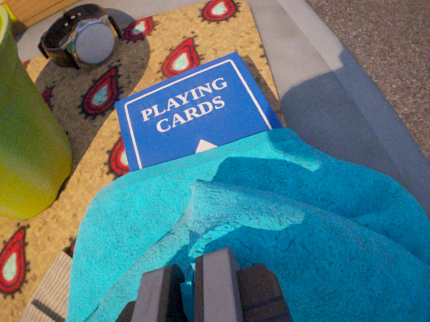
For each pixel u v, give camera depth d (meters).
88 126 0.186
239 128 0.140
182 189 0.128
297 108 0.166
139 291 0.059
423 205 0.129
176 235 0.103
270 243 0.072
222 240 0.071
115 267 0.118
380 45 1.130
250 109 0.144
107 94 0.195
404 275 0.088
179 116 0.150
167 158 0.140
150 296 0.056
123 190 0.134
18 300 0.141
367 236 0.089
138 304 0.055
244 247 0.071
